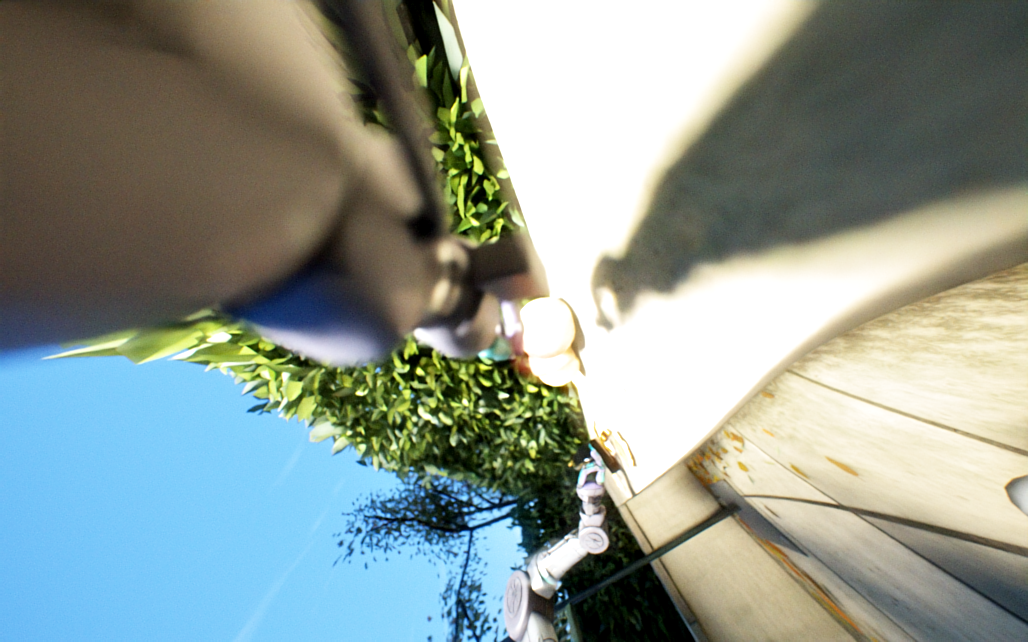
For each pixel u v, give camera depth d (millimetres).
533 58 89
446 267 61
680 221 73
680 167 61
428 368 587
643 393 181
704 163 53
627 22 54
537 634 287
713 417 103
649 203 82
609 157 87
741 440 666
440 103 307
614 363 216
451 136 313
